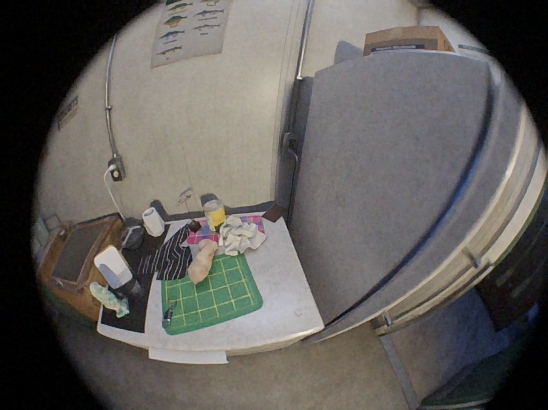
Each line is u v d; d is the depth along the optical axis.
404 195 0.205
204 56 0.252
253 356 0.809
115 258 0.256
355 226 0.341
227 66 0.317
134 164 0.412
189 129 0.441
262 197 0.782
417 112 0.138
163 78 0.243
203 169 0.580
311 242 0.609
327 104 0.357
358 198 0.319
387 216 0.246
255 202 0.790
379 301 0.270
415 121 0.148
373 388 0.622
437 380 0.491
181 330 0.262
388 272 0.250
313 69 0.400
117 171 0.352
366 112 0.237
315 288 0.610
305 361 0.823
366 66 0.181
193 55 0.229
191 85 0.320
